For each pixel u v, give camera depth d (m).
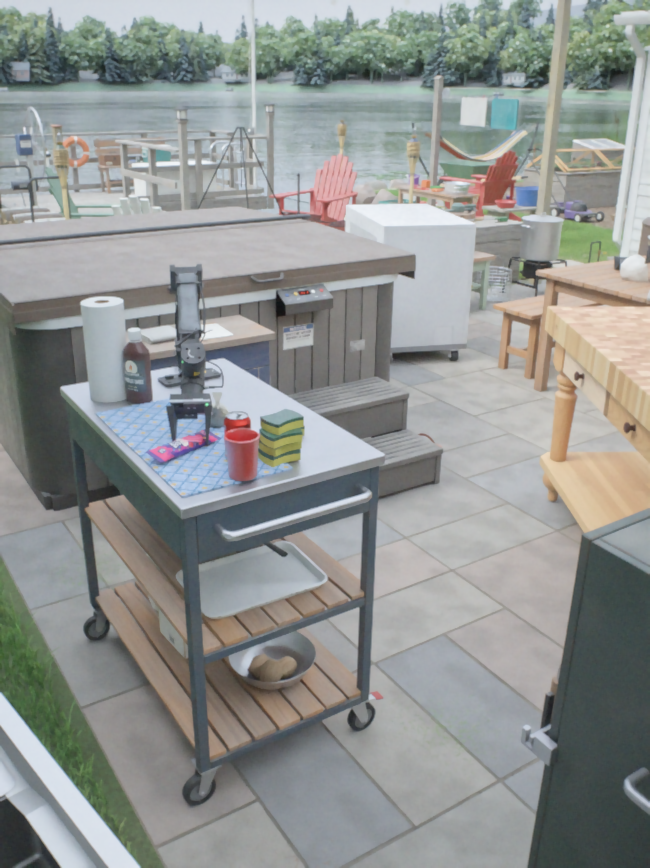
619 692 0.998
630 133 8.314
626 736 1.002
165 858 1.987
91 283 3.460
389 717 2.452
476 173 12.885
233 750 2.125
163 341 3.295
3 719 1.311
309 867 1.972
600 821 1.071
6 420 3.878
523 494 3.810
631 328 3.164
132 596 2.733
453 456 4.193
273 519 1.926
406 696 2.538
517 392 5.078
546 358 5.018
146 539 2.423
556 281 4.829
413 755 2.312
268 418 1.945
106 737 2.361
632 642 0.965
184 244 4.225
